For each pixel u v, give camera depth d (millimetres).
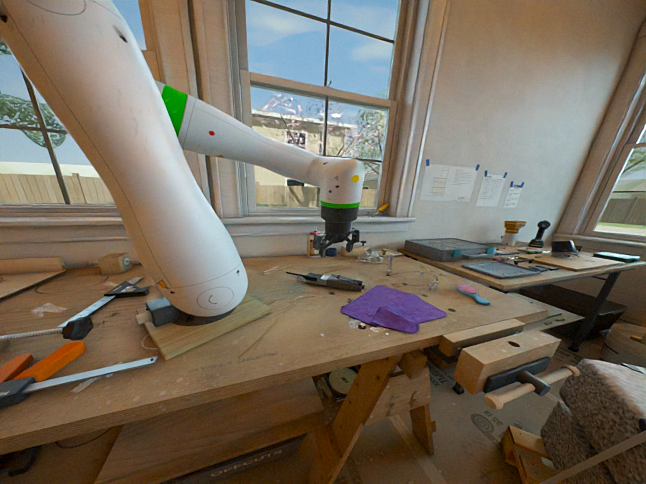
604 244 1629
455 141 1246
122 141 216
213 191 934
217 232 298
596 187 1684
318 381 848
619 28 1362
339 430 654
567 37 1259
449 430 900
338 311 577
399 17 1048
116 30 201
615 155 1610
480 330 508
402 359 558
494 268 980
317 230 1139
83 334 414
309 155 534
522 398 1056
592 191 1684
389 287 744
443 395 1061
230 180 930
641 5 1358
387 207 1293
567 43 1272
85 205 876
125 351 411
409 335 482
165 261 264
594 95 1485
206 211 289
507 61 1184
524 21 1139
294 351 422
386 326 509
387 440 856
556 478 579
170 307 455
